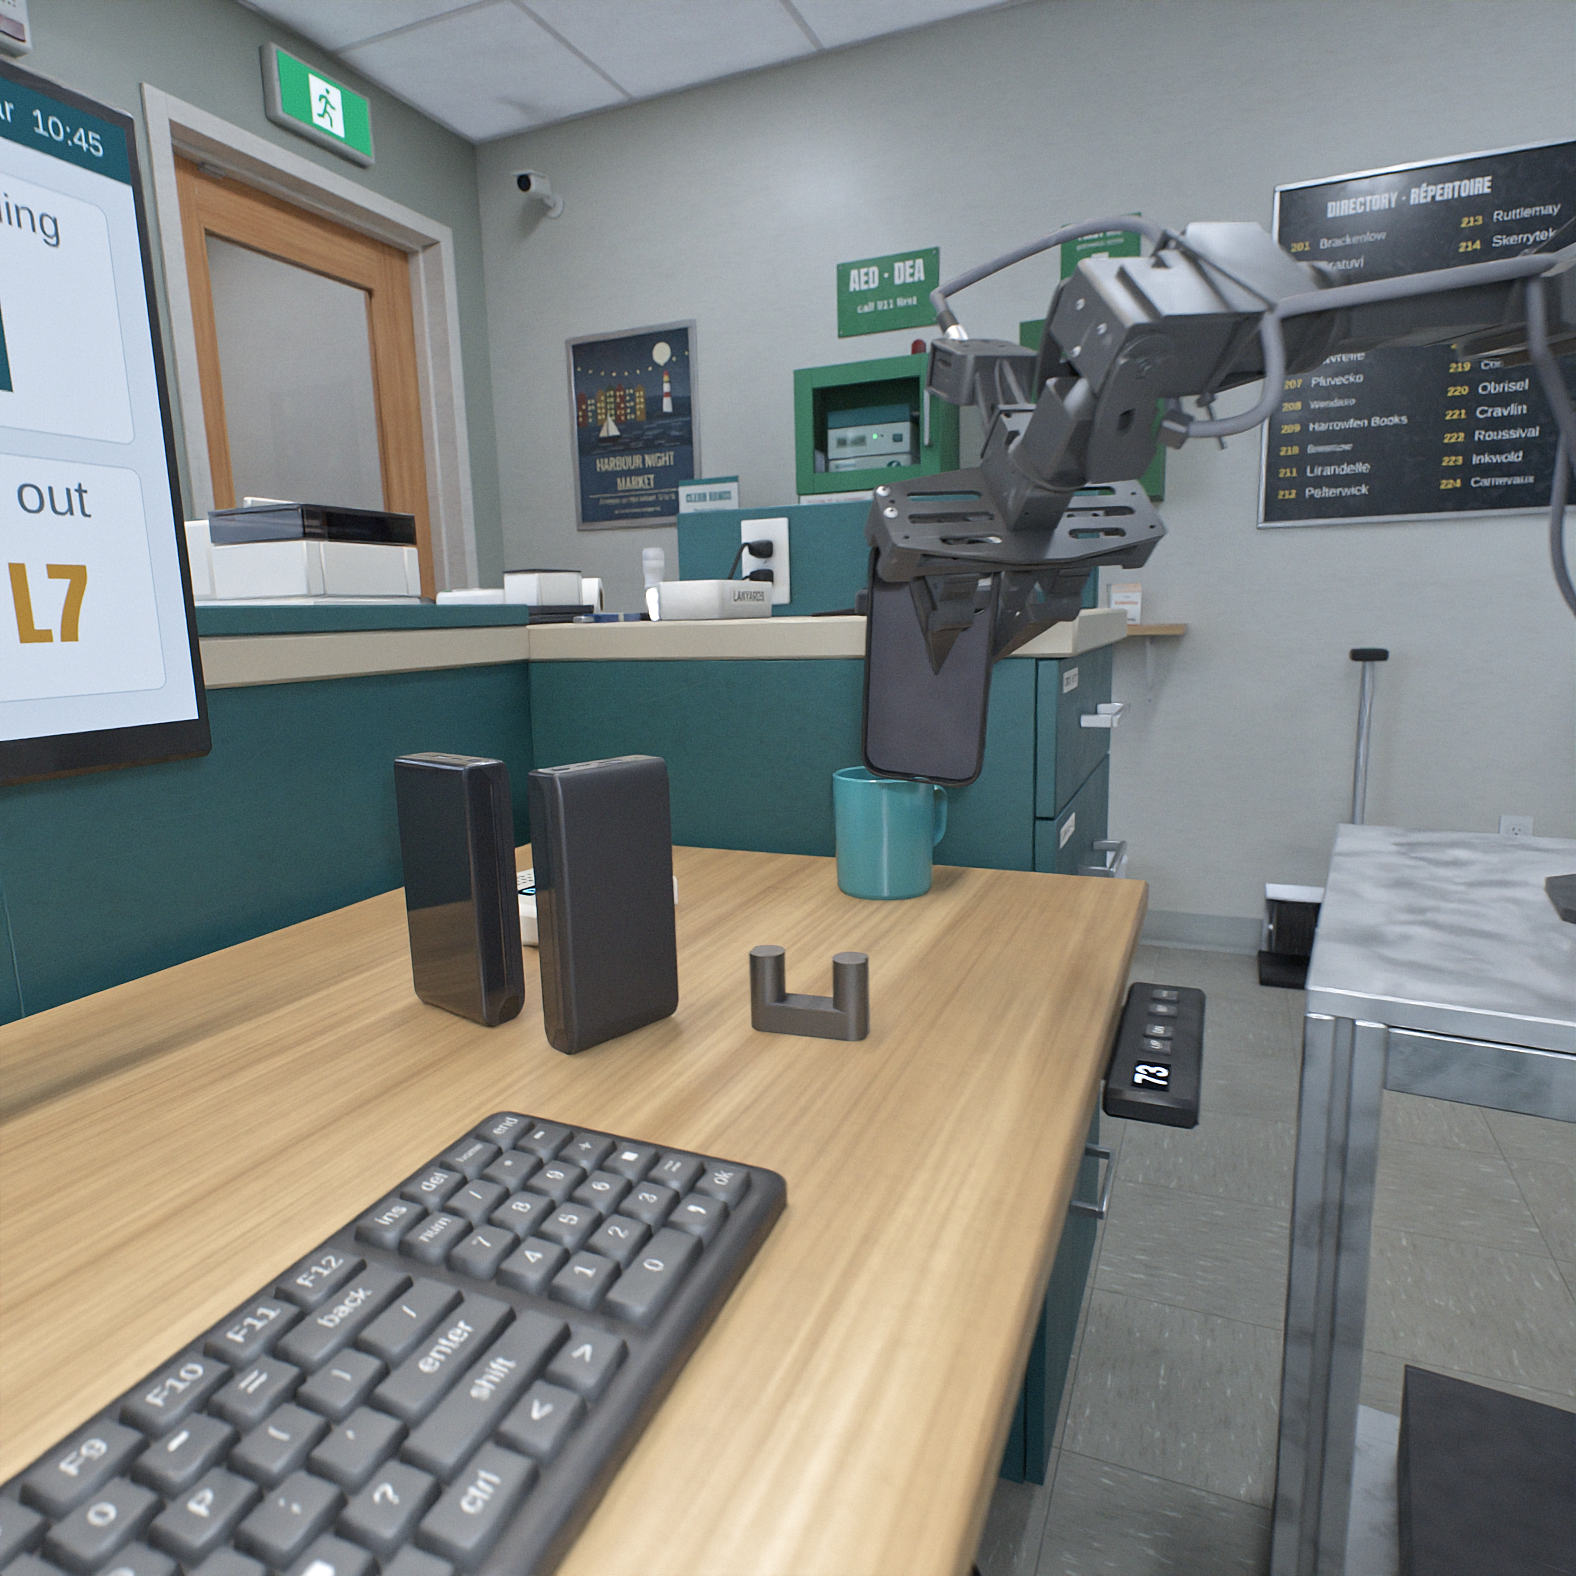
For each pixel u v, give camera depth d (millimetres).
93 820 673
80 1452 253
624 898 540
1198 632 2725
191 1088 509
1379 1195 1654
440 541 3379
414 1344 296
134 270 519
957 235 2798
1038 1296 360
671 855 561
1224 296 416
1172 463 2682
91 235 499
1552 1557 756
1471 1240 1533
